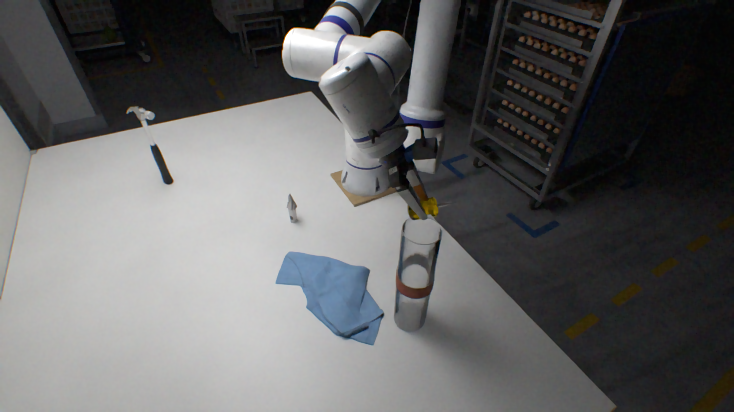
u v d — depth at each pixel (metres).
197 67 4.299
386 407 0.887
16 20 2.616
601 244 2.328
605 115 2.134
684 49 2.157
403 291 0.927
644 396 1.649
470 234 2.374
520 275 2.137
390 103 0.673
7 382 0.916
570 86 2.086
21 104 2.524
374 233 1.314
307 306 1.084
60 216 1.353
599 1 2.435
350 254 1.240
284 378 0.934
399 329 1.039
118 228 1.313
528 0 2.092
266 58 4.538
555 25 2.059
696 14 1.991
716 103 3.822
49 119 2.980
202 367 0.951
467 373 0.951
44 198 1.424
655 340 1.850
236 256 1.226
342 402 0.894
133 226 1.321
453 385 0.928
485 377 0.944
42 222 1.329
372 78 0.640
